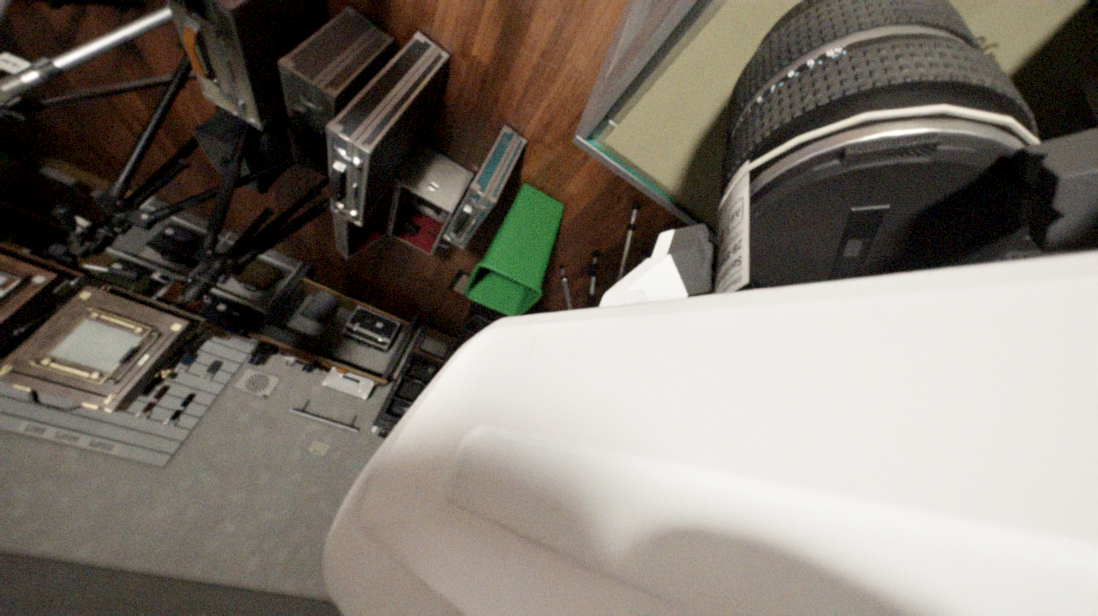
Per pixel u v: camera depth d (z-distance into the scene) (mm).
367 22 1128
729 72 174
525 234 1469
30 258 899
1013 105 83
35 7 1499
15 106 970
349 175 1028
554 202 1610
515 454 70
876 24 102
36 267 852
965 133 77
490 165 1240
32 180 2874
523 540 53
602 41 1002
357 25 1105
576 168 1430
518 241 1441
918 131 79
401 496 69
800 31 118
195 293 1116
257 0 883
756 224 108
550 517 56
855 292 55
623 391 64
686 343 65
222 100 1110
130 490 2676
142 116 1988
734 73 174
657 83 188
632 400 62
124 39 1030
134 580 2478
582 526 52
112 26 1470
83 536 2507
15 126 2564
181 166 1201
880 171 84
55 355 824
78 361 840
